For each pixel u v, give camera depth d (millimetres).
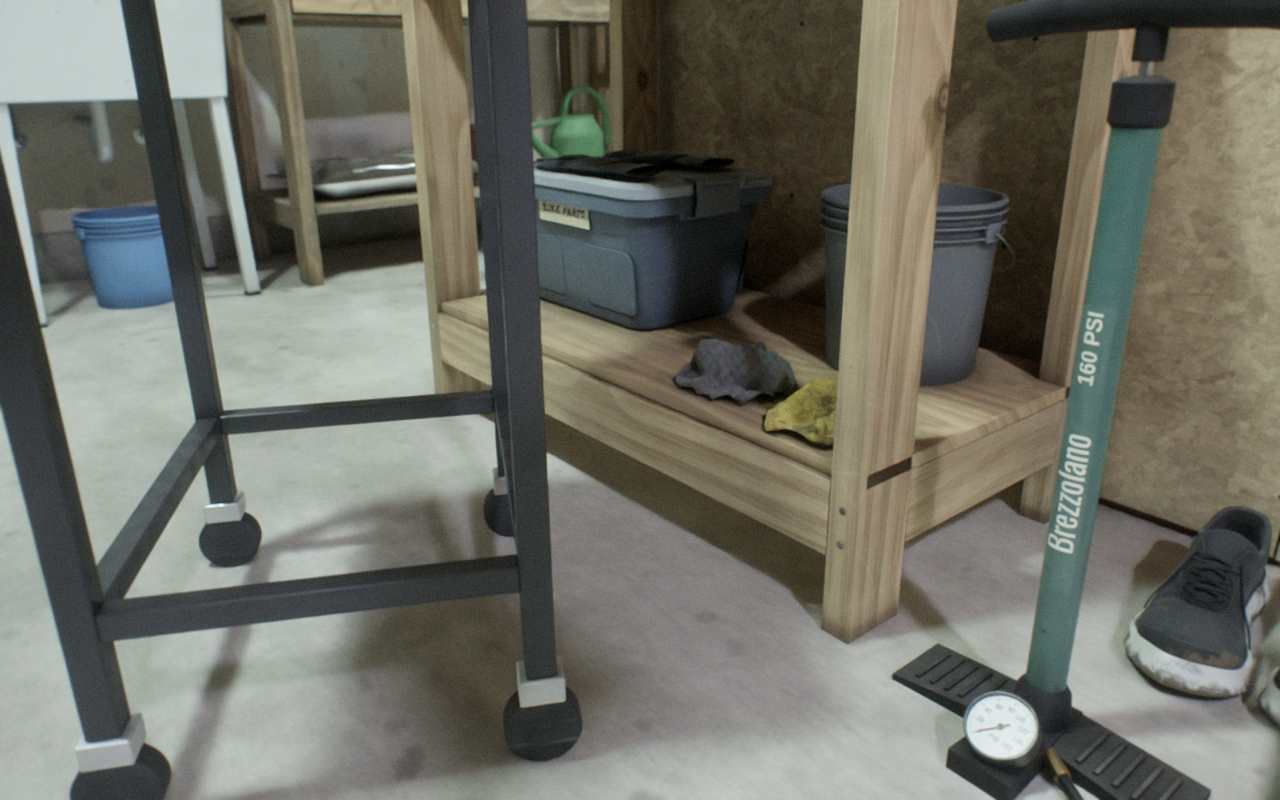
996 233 1112
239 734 857
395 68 3141
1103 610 1045
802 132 1554
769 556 1160
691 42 1713
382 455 1463
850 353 894
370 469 1413
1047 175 1242
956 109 1325
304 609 724
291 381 1805
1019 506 1288
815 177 1553
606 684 923
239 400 1705
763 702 897
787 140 1583
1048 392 1152
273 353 1980
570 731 817
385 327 2170
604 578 1112
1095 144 1079
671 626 1018
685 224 1374
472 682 927
